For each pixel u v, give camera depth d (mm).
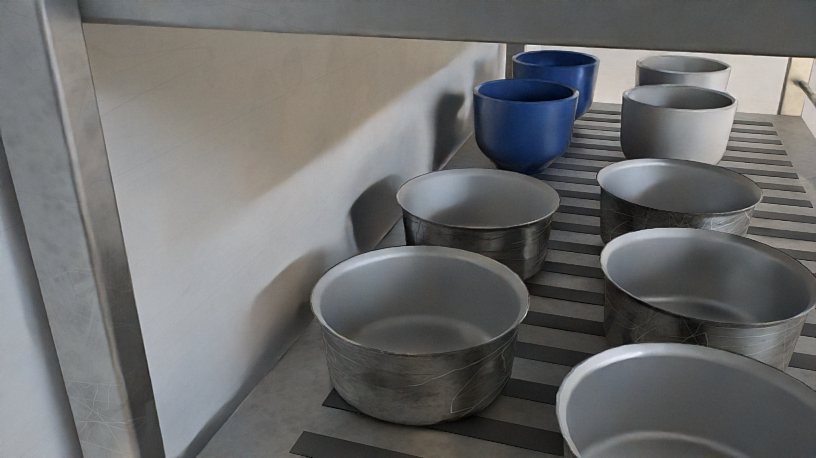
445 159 575
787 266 309
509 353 272
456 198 422
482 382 264
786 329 270
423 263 324
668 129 464
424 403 259
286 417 273
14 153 160
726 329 265
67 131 153
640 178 434
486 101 491
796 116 657
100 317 172
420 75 482
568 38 124
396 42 428
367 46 385
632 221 375
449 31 130
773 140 589
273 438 262
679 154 470
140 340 185
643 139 478
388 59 419
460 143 617
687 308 343
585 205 465
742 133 609
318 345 318
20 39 146
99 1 151
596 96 1006
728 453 250
